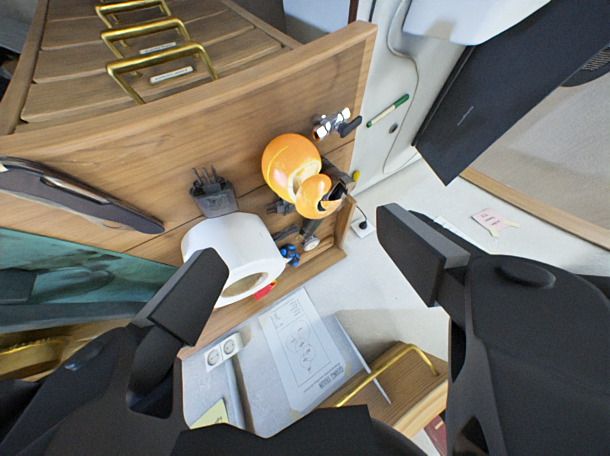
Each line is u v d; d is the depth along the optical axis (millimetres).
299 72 173
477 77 462
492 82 436
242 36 312
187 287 64
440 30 303
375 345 551
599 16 320
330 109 221
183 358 579
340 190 250
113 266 242
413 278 55
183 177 193
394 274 645
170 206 213
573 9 339
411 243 51
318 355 555
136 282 290
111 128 144
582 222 659
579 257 617
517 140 1406
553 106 1237
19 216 161
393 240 63
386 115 510
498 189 756
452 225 707
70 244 193
